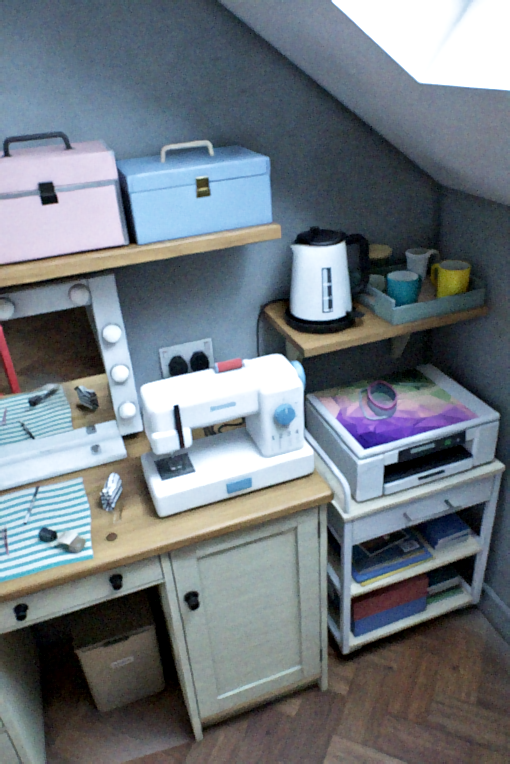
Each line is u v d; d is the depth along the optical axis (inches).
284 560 57.88
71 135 51.94
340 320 58.68
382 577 67.40
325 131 59.48
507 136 40.87
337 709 67.88
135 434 64.58
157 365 64.75
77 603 50.97
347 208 64.09
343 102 58.17
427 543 71.62
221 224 50.88
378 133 61.48
